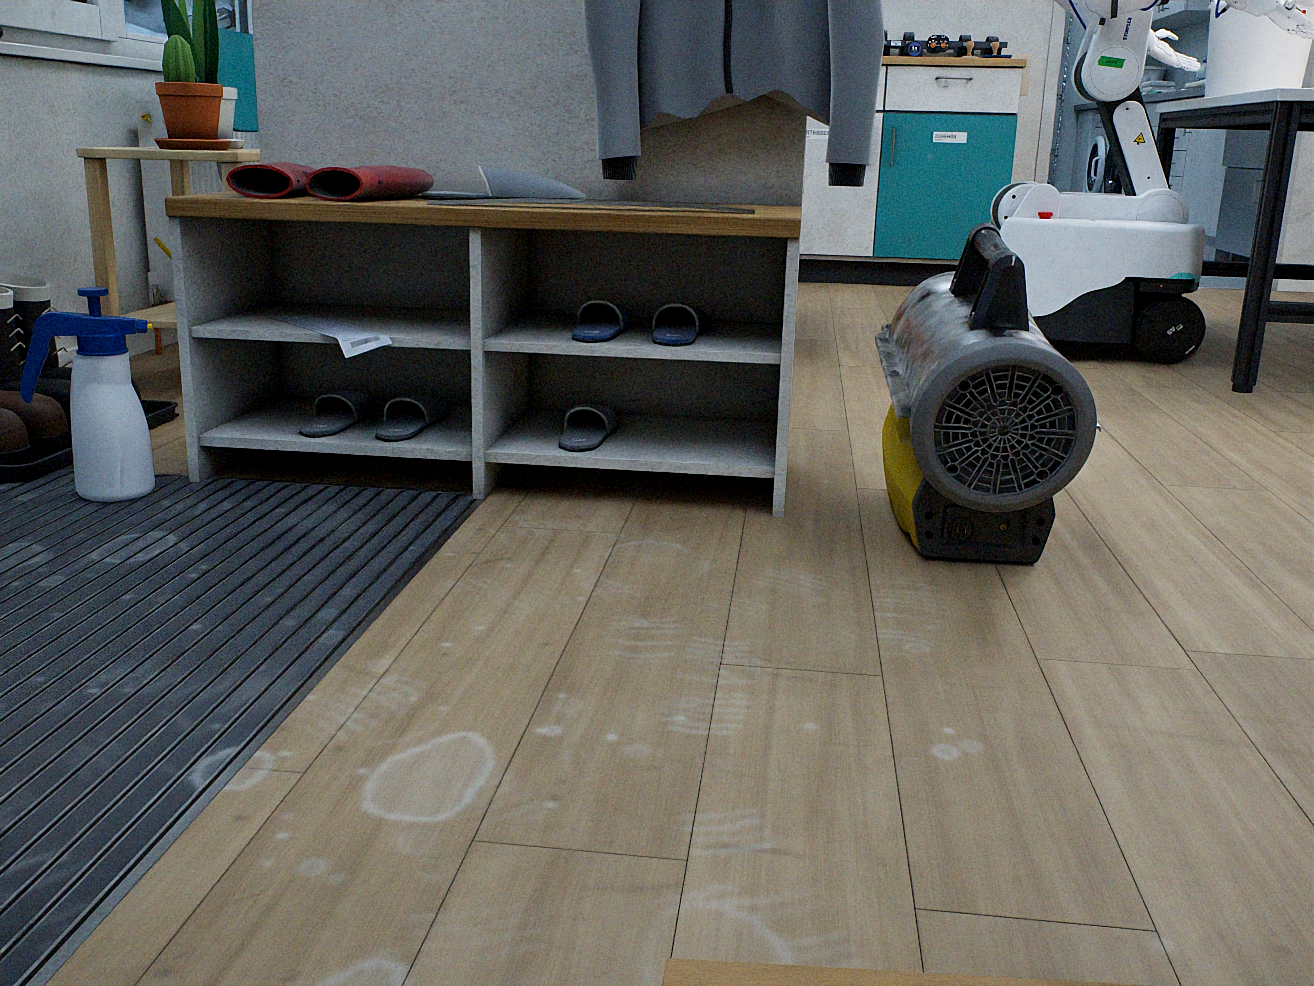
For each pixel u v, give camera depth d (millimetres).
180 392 2743
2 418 2066
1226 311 4626
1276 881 1006
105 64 2952
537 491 2053
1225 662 1436
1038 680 1374
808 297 4716
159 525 1834
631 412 2290
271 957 882
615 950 899
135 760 1150
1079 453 1641
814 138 5009
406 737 1207
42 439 2174
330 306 2268
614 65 1984
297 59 2192
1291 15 3211
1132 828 1079
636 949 901
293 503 1952
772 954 899
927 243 5065
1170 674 1399
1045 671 1398
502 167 2198
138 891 954
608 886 976
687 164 2158
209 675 1332
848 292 4907
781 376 1885
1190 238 3312
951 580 1683
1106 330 3396
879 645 1459
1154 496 2120
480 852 1017
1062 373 1599
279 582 1610
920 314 1885
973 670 1396
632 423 2207
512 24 2131
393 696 1294
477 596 1580
